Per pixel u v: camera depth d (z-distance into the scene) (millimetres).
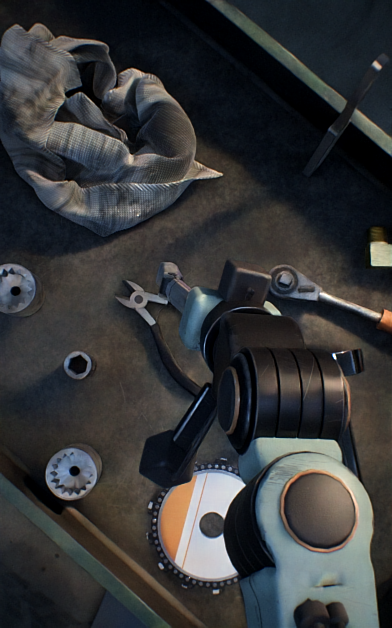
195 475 639
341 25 1521
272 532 273
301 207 666
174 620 597
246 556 293
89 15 680
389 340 656
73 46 635
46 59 625
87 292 656
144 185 624
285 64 618
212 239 662
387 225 666
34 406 646
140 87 642
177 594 633
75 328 653
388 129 1502
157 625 575
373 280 661
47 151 618
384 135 614
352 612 271
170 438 414
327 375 313
